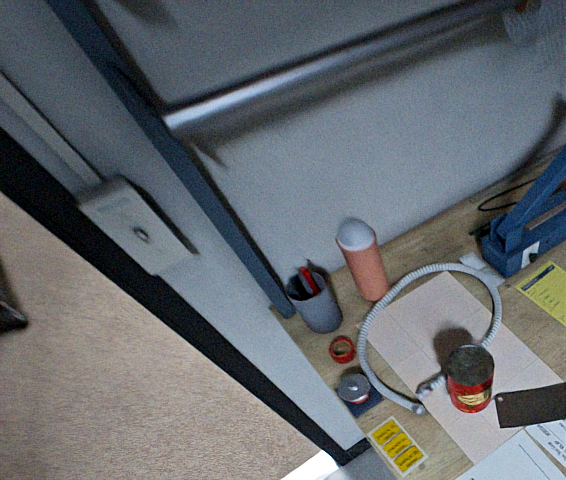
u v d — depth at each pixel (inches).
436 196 34.87
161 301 25.65
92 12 15.86
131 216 20.31
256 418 66.09
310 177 26.37
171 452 63.40
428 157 31.37
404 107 27.14
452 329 30.69
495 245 31.44
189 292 26.62
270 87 16.26
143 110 14.35
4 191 17.67
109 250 21.82
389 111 26.66
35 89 16.31
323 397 45.72
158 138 18.35
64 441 64.08
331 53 16.93
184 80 19.03
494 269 33.50
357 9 21.47
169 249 22.58
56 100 16.89
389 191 31.27
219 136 21.52
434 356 29.60
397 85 25.77
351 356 29.12
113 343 72.41
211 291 27.58
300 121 23.57
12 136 16.81
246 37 19.37
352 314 31.32
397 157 29.56
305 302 26.89
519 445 26.61
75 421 65.63
